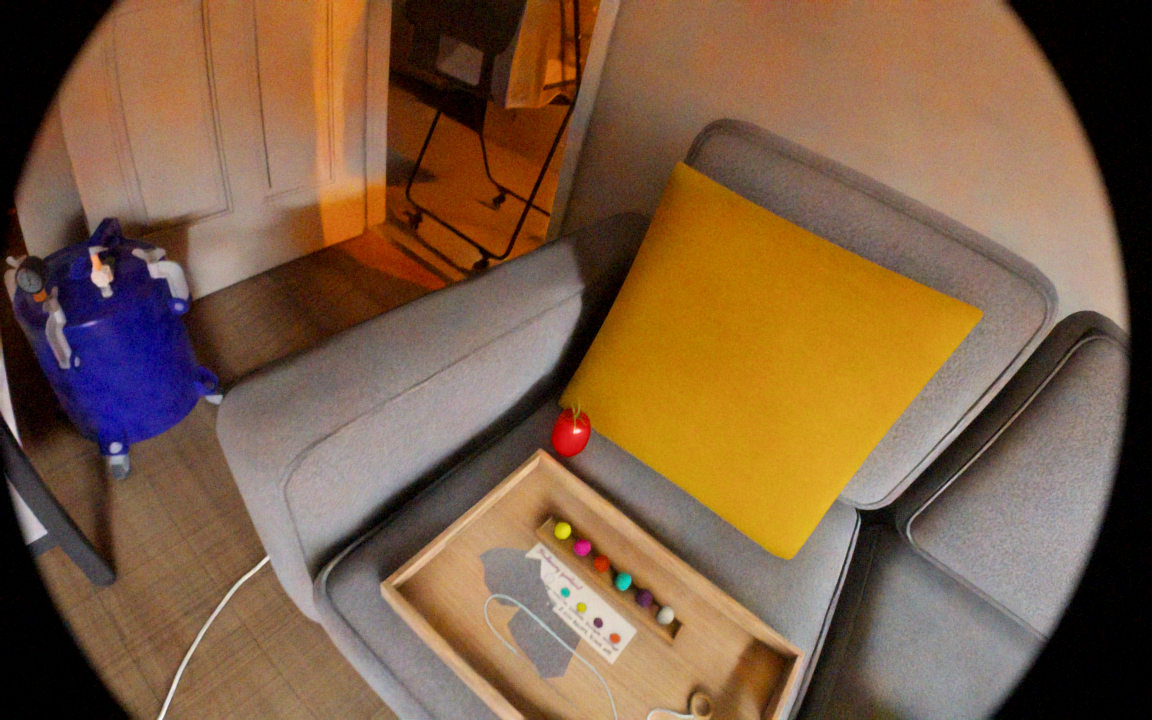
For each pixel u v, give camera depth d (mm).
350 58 1384
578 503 639
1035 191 641
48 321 687
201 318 1328
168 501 931
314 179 1525
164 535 879
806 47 759
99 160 960
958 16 607
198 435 1060
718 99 884
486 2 1199
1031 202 651
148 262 840
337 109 1445
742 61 829
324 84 1372
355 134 1552
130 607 763
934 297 507
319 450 466
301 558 549
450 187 2279
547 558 572
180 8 935
